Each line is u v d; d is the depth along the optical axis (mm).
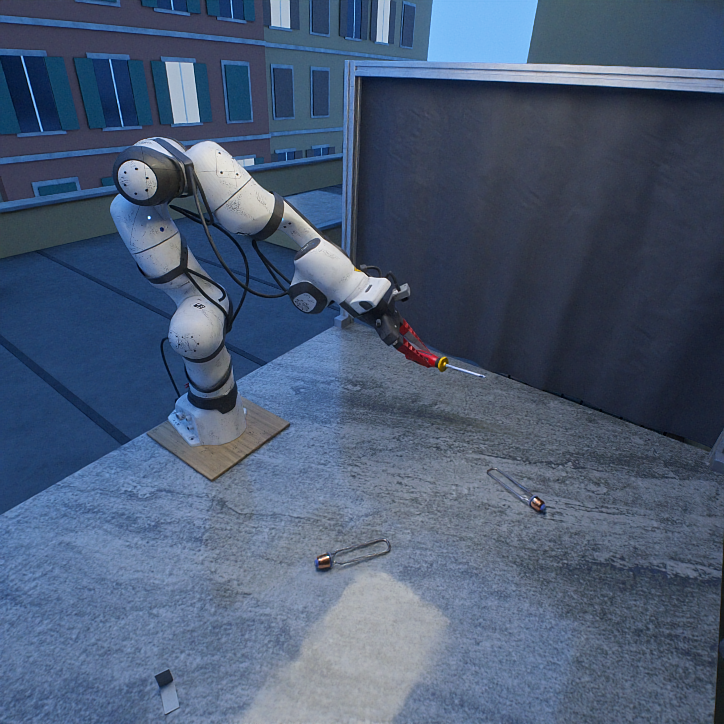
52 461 2246
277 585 865
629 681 738
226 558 910
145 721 669
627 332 1255
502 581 888
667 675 746
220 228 978
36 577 856
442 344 1630
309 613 821
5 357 3041
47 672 718
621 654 775
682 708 704
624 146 1078
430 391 1431
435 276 1554
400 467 1145
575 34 5645
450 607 840
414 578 888
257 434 1217
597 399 1380
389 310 1014
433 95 1304
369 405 1359
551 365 1409
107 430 2453
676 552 954
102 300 3854
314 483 1089
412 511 1028
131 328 3449
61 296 3897
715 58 4961
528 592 869
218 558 909
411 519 1009
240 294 4054
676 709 703
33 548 909
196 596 840
